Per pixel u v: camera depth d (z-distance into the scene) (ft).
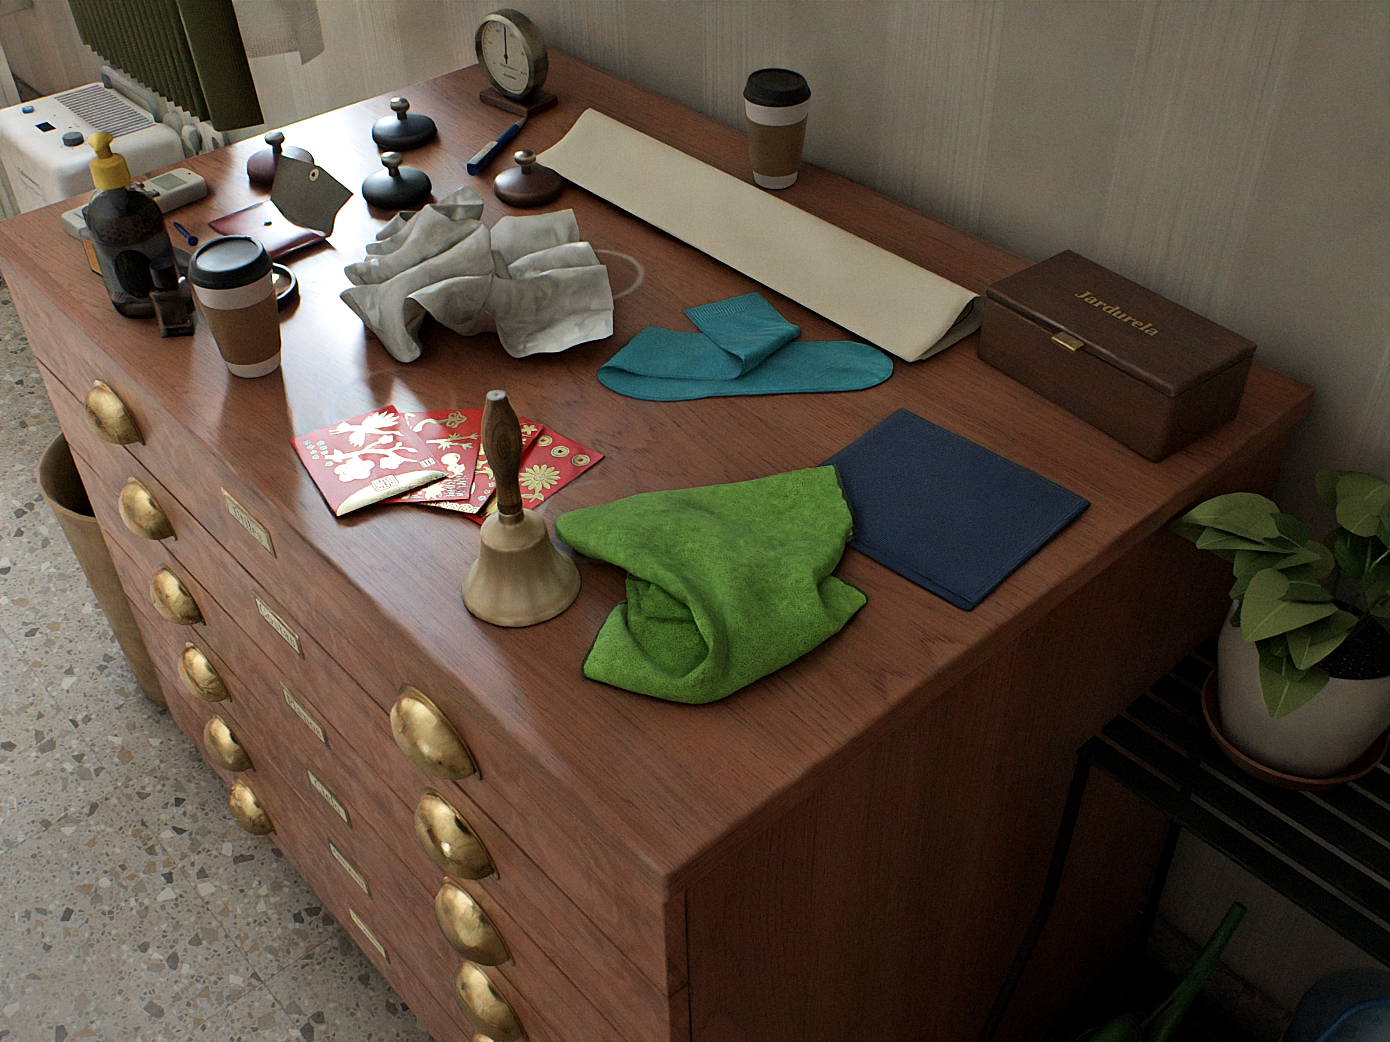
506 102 5.151
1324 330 3.678
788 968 3.232
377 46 6.852
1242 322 3.855
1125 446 3.529
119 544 5.193
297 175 4.520
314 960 5.489
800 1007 3.400
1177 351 3.444
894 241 4.366
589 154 4.724
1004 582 3.146
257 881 5.781
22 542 7.485
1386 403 3.637
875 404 3.689
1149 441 3.453
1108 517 3.315
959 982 4.181
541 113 5.157
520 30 4.954
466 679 2.942
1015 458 3.498
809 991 3.390
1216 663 3.860
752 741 2.796
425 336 3.985
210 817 6.041
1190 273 3.911
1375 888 3.276
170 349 3.955
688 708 2.868
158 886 5.770
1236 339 3.481
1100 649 3.636
